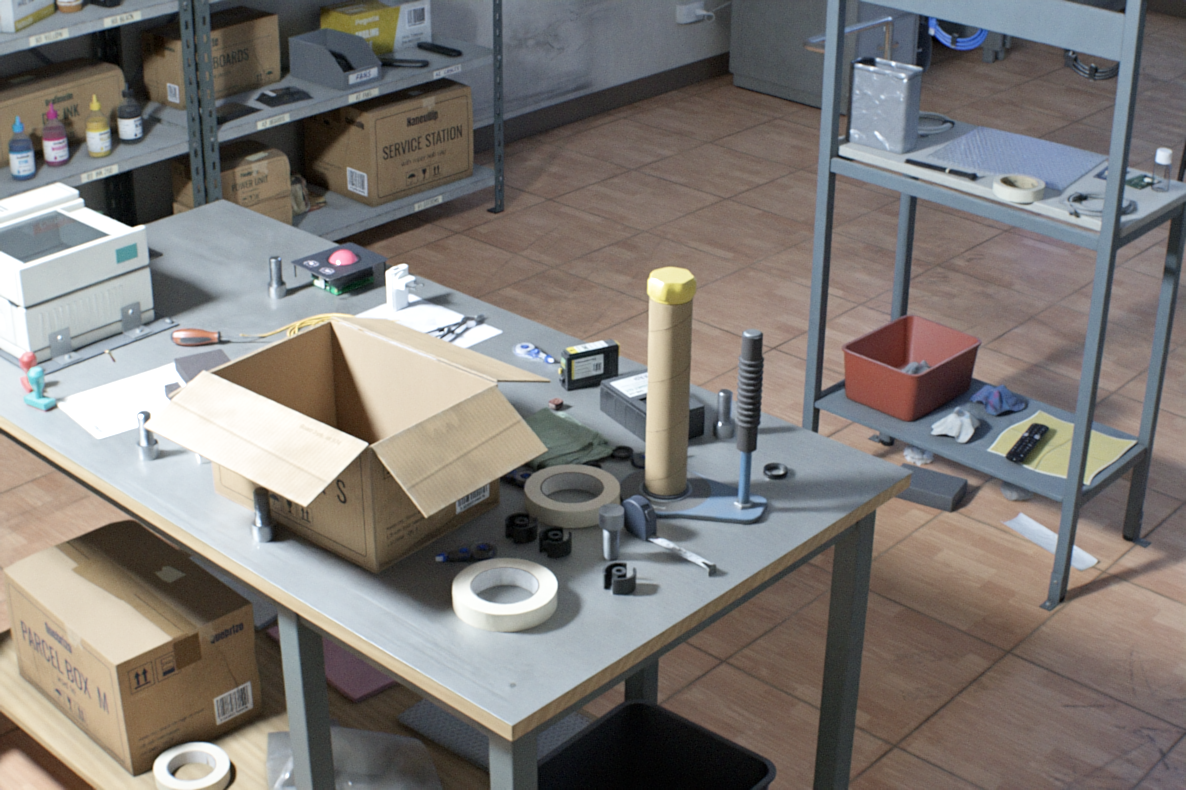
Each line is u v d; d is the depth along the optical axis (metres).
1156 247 5.433
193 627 2.759
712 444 2.422
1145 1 3.077
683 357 2.189
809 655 3.455
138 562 2.927
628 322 4.850
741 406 2.185
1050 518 3.937
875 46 6.489
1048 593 3.628
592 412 2.501
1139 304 5.028
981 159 3.608
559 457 2.350
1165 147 6.330
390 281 2.772
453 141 5.394
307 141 5.379
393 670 1.977
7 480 4.011
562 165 5.992
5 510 3.889
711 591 2.094
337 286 2.847
